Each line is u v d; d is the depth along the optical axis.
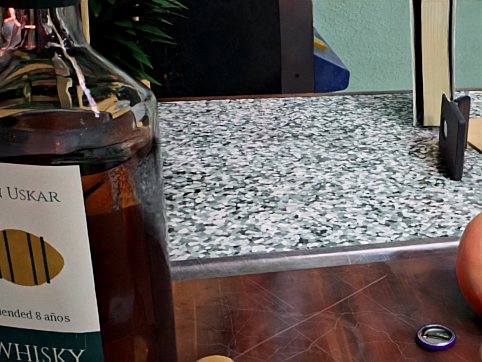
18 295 0.328
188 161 0.738
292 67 1.306
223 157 0.752
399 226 0.631
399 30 2.083
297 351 0.476
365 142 0.809
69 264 0.320
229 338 0.486
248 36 1.266
